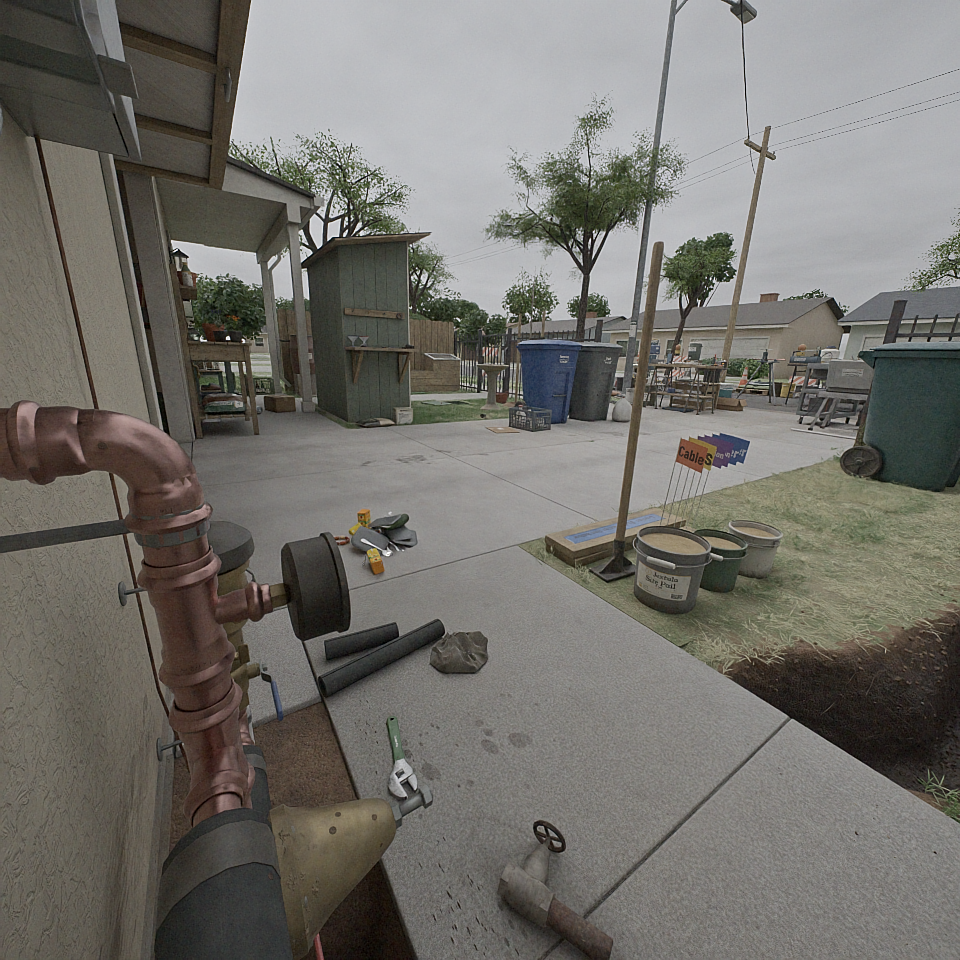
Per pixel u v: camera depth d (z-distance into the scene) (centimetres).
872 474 318.9
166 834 73.3
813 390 583.5
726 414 686.8
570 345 496.5
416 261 1376.3
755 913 65.3
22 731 32.7
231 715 25.2
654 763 89.0
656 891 67.6
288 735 94.5
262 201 485.8
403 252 480.1
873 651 131.3
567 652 121.7
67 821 37.7
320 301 530.1
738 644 129.9
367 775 84.6
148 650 76.2
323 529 199.6
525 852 72.4
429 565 168.9
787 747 93.7
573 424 535.0
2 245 42.5
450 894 66.4
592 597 150.0
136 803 58.3
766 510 247.5
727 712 102.6
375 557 162.3
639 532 153.8
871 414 318.7
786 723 100.5
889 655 132.3
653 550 141.7
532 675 112.5
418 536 195.2
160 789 78.4
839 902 67.0
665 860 71.8
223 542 49.7
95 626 52.7
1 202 43.8
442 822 76.6
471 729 95.7
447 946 60.6
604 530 192.9
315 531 197.1
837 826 78.0
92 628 51.5
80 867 38.9
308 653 118.3
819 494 277.4
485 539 194.3
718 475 316.4
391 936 65.7
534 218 899.9
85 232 80.2
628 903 66.0
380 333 488.6
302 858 30.1
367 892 72.8
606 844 73.9
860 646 131.3
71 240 69.2
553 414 529.5
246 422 475.9
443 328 959.1
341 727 95.2
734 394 1140.3
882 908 66.4
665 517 211.5
